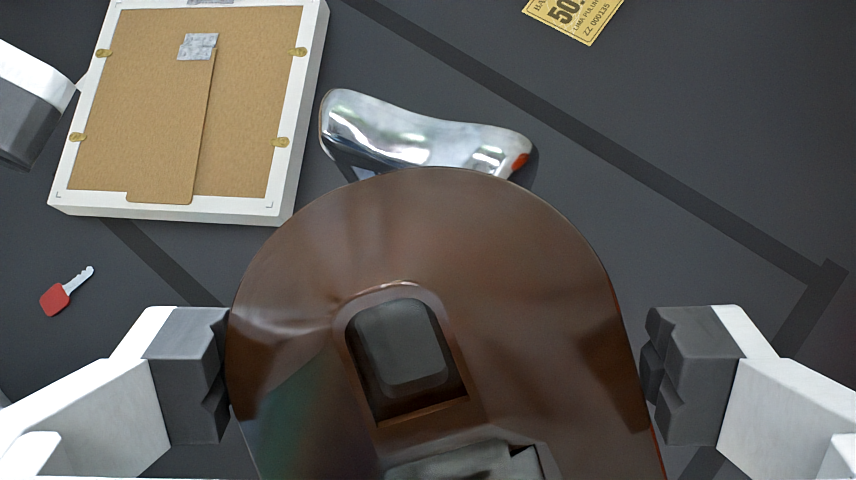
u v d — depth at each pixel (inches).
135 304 19.27
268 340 3.61
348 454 3.52
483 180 3.89
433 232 3.38
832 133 17.61
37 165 21.55
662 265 17.19
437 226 3.43
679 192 17.76
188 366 3.80
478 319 3.25
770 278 16.64
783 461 3.54
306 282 3.40
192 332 4.01
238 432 17.53
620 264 17.38
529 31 20.19
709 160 17.92
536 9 20.39
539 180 18.53
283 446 3.87
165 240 19.82
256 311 3.76
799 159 17.53
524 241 3.64
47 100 3.69
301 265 3.53
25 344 19.43
